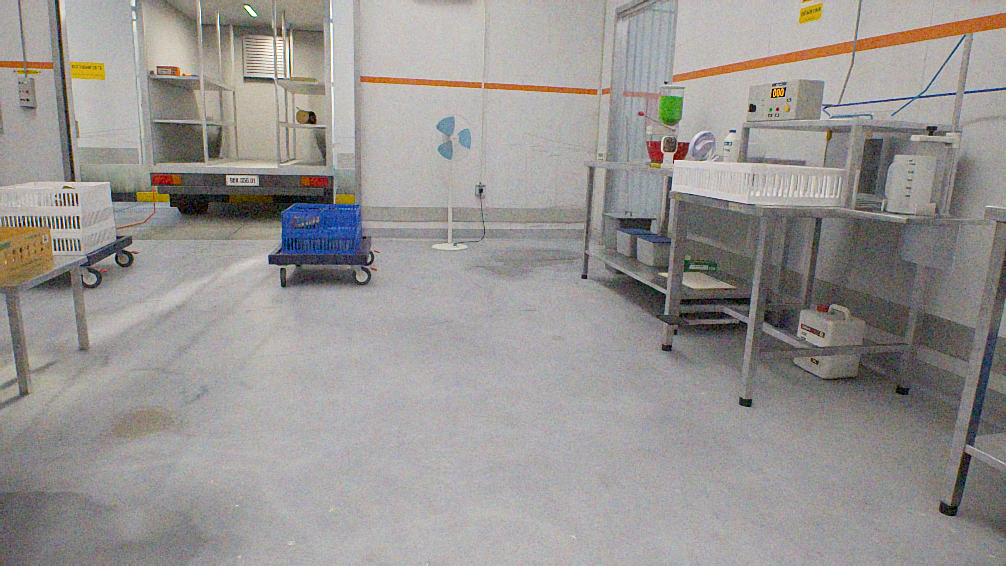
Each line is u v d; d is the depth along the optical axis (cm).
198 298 376.9
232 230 648.3
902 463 203.4
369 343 306.0
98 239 414.8
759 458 204.4
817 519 170.6
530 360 290.5
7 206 373.7
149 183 892.5
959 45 249.2
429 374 268.4
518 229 645.4
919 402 255.4
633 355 302.6
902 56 276.9
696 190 268.6
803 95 261.6
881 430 227.9
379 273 465.8
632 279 477.4
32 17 511.8
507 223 641.8
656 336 334.6
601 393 254.5
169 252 517.9
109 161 639.6
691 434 220.4
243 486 176.9
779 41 360.3
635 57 633.0
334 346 299.7
